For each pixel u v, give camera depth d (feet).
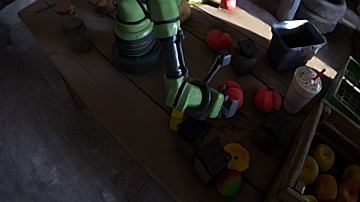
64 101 5.258
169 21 1.208
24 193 3.919
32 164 4.294
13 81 5.516
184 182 1.878
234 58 2.527
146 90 2.389
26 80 5.558
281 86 2.523
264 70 2.645
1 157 4.276
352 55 6.977
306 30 2.605
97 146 4.683
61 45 2.727
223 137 2.134
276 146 2.099
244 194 1.835
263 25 3.155
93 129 4.900
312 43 2.548
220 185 1.674
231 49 2.808
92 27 2.938
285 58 2.426
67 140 4.697
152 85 2.430
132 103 2.290
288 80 2.583
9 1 5.646
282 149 2.083
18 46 6.317
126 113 2.222
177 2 2.542
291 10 7.112
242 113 2.299
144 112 2.240
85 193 4.100
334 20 6.958
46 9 3.199
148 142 2.066
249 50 2.313
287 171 1.599
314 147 2.063
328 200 1.639
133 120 2.184
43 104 5.168
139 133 2.111
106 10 3.088
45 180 4.141
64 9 2.579
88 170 4.370
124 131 2.112
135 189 4.236
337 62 6.662
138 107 2.268
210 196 1.819
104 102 2.278
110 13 3.123
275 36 2.384
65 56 2.618
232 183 1.621
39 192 3.983
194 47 2.787
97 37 2.824
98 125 4.964
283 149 2.083
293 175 1.379
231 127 2.197
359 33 7.183
